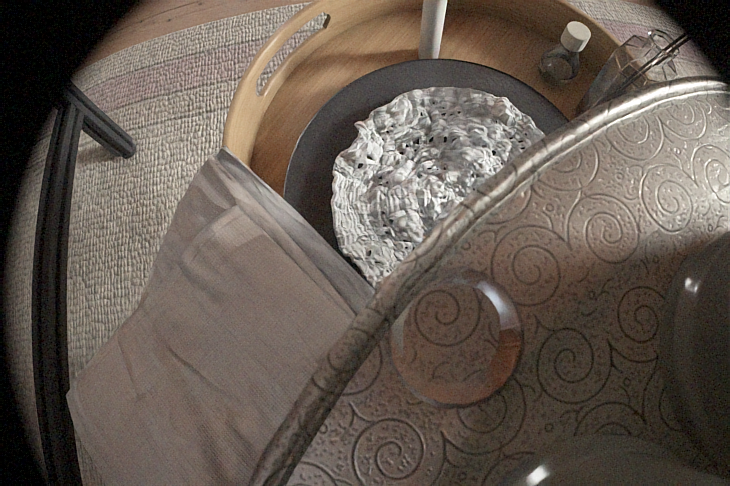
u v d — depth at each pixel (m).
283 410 0.215
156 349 0.224
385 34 0.358
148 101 0.741
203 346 0.226
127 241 0.689
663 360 0.148
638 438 0.143
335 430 0.135
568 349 0.148
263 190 0.256
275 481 0.129
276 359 0.223
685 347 0.149
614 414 0.144
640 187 0.154
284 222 0.255
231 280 0.230
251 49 0.763
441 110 0.321
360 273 0.299
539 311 0.145
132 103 0.740
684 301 0.152
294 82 0.347
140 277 0.678
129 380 0.217
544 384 0.146
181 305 0.234
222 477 0.202
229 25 0.776
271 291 0.230
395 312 0.139
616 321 0.150
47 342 0.445
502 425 0.142
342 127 0.318
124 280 0.677
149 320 0.233
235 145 0.296
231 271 0.231
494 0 0.345
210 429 0.209
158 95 0.743
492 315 0.146
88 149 0.722
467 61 0.328
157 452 0.206
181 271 0.239
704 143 0.159
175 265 0.241
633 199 0.153
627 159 0.155
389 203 0.299
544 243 0.148
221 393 0.217
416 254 0.140
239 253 0.234
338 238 0.290
